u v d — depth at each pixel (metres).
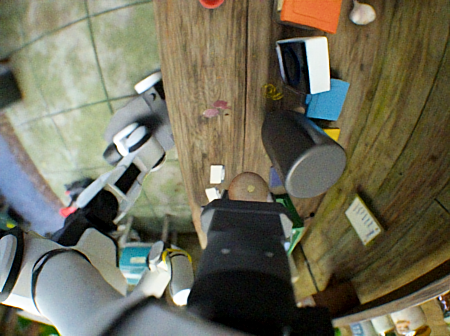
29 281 0.094
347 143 0.549
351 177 0.582
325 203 0.777
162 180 1.665
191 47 0.329
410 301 0.148
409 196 0.335
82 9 0.668
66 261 0.113
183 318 0.064
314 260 0.869
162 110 1.051
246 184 0.260
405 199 0.348
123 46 0.897
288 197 0.654
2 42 0.558
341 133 0.519
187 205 1.940
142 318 0.061
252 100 0.426
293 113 0.327
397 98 0.342
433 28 0.177
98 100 1.090
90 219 0.476
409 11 0.212
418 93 0.275
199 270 0.123
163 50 0.324
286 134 0.288
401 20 0.245
